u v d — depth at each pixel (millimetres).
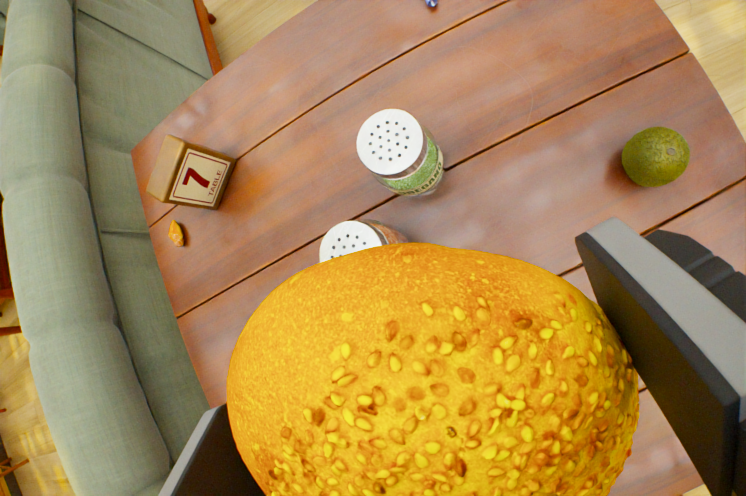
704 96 280
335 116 398
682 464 283
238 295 436
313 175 405
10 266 391
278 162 419
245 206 433
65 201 441
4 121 414
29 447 2027
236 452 70
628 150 278
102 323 441
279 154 419
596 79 315
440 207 363
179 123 472
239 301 435
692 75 283
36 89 440
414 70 371
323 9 405
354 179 391
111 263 553
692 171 287
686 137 288
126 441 388
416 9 370
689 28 857
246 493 66
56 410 357
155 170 363
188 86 981
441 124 363
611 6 306
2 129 413
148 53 852
